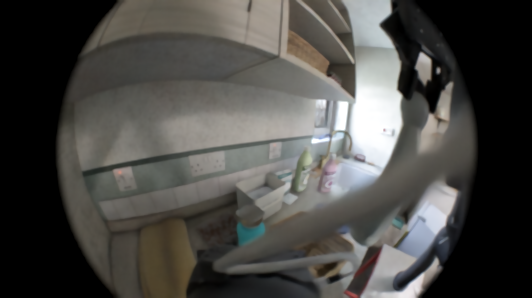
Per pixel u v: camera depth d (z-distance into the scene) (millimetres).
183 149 407
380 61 885
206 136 453
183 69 232
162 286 130
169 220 370
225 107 470
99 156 172
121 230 225
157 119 318
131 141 267
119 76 124
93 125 134
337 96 504
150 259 194
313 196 692
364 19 507
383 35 573
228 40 136
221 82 426
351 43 464
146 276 127
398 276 138
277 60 215
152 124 310
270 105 607
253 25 144
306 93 581
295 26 312
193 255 291
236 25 129
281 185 569
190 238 359
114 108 193
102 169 186
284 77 341
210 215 499
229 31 128
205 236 376
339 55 462
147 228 305
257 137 612
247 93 511
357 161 1302
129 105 233
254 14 135
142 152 304
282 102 651
